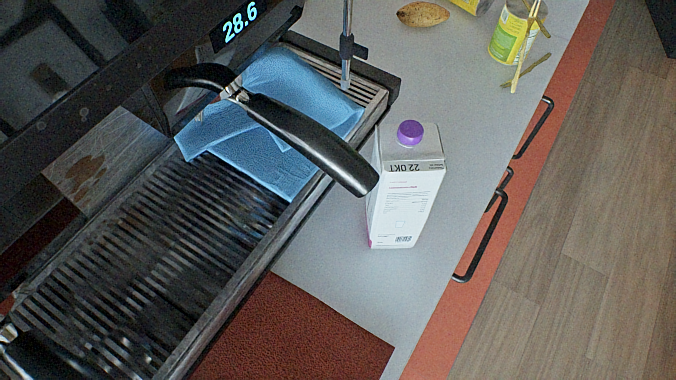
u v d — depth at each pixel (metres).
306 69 0.564
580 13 0.881
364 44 0.819
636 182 1.738
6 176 0.197
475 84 0.768
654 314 1.453
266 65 0.572
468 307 1.460
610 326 1.431
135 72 0.235
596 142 1.843
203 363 0.513
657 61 2.122
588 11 2.322
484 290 1.492
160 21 0.236
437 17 0.817
